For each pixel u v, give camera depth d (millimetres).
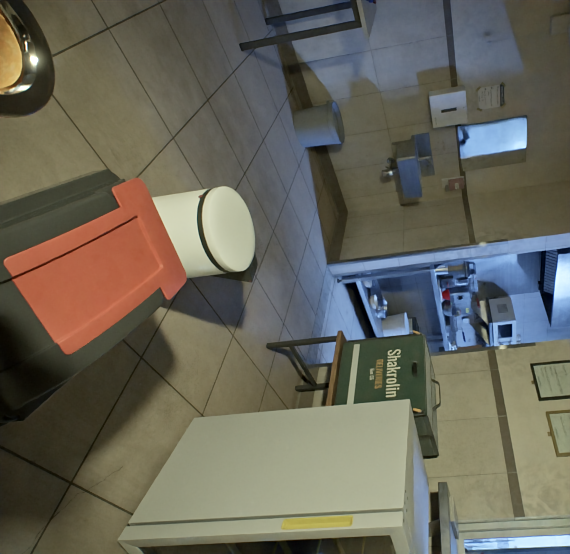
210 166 1939
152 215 822
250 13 2585
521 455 2117
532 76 3142
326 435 1408
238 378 1955
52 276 613
